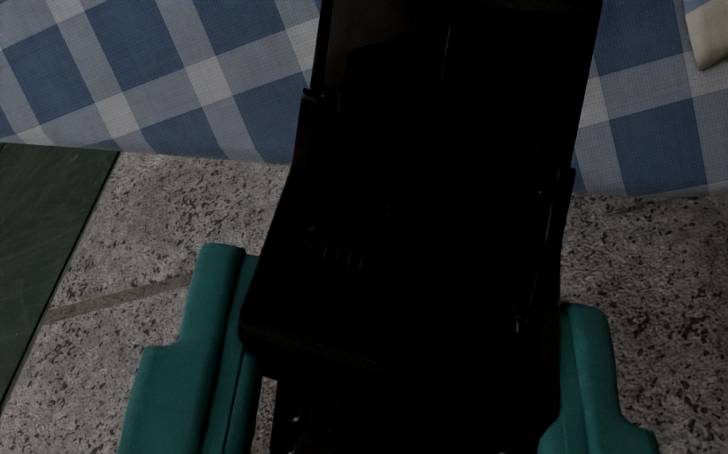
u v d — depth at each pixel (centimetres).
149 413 13.1
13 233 100.0
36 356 76.6
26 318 87.6
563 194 16.0
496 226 18.9
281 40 37.1
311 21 36.4
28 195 104.1
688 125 34.2
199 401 13.2
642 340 49.3
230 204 76.9
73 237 93.0
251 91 38.7
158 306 72.8
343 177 19.3
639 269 52.4
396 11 15.5
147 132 41.2
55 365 74.5
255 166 78.8
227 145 40.4
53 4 39.0
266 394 60.8
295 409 21.1
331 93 16.7
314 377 14.1
